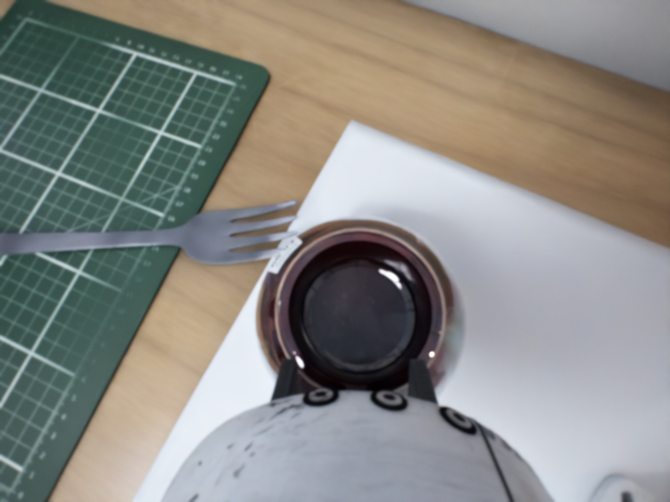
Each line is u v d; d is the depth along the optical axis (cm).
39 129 22.4
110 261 19.7
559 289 17.7
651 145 19.5
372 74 22.0
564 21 19.8
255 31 23.6
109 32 24.2
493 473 5.1
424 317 11.2
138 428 17.5
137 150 21.5
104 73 23.3
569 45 20.9
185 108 22.1
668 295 17.3
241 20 23.9
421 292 11.3
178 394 17.8
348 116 21.3
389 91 21.6
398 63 22.1
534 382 16.7
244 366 17.8
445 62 21.9
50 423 17.6
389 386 10.2
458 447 5.3
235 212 19.9
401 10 23.2
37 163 21.8
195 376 18.0
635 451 15.6
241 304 18.8
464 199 19.4
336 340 12.8
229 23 23.9
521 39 22.0
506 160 19.8
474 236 18.8
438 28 22.6
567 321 17.3
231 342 18.2
